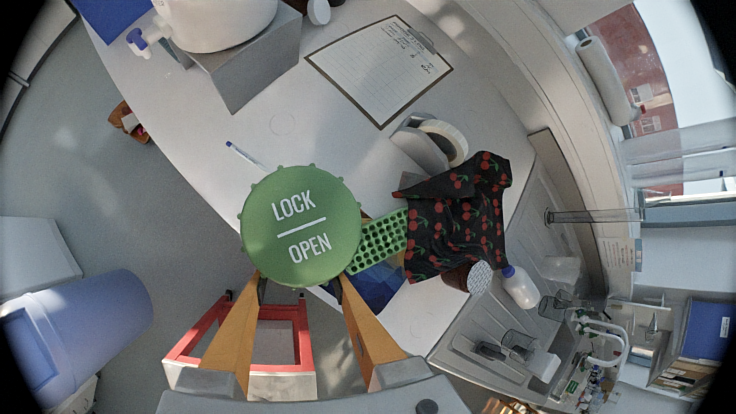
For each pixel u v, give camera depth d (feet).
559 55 0.975
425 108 1.473
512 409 5.032
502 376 1.689
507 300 1.693
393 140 1.338
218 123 1.034
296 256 0.383
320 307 3.989
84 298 1.255
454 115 1.559
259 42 0.749
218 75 0.709
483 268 1.184
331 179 0.414
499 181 1.447
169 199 3.143
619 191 1.263
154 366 2.597
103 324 1.400
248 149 1.092
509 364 1.734
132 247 2.770
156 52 0.846
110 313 1.639
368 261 1.232
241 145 1.079
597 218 1.686
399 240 1.283
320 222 0.400
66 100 1.704
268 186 0.376
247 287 0.354
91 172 2.346
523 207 1.775
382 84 1.357
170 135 0.929
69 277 1.615
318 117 1.227
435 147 1.187
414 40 1.483
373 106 1.326
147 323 2.568
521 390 1.832
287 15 0.767
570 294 2.189
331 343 4.000
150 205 2.982
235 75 0.808
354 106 1.302
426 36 1.488
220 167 1.037
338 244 0.410
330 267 0.404
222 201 1.036
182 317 3.054
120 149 2.686
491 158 1.386
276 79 1.150
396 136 1.280
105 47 0.624
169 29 0.443
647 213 1.870
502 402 5.586
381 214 1.321
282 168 0.391
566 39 1.011
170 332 2.905
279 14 0.754
